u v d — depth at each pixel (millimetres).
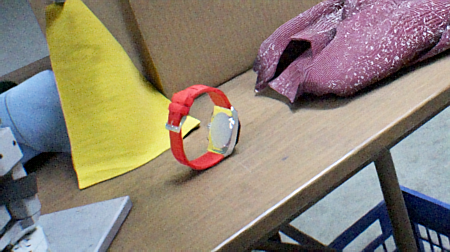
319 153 740
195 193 732
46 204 791
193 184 748
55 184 827
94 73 834
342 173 720
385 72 837
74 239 690
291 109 847
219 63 956
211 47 947
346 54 859
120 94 839
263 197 693
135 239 686
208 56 945
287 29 942
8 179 667
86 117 831
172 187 754
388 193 989
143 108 863
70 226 712
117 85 840
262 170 738
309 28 927
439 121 2270
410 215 1547
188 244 656
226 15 957
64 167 860
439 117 2292
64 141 863
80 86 832
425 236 1793
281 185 704
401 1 908
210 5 940
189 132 859
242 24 973
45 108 860
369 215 1481
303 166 725
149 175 790
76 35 829
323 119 804
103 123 830
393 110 783
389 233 1523
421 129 2253
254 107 876
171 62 913
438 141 2166
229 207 693
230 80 970
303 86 843
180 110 743
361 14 917
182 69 923
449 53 878
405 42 856
